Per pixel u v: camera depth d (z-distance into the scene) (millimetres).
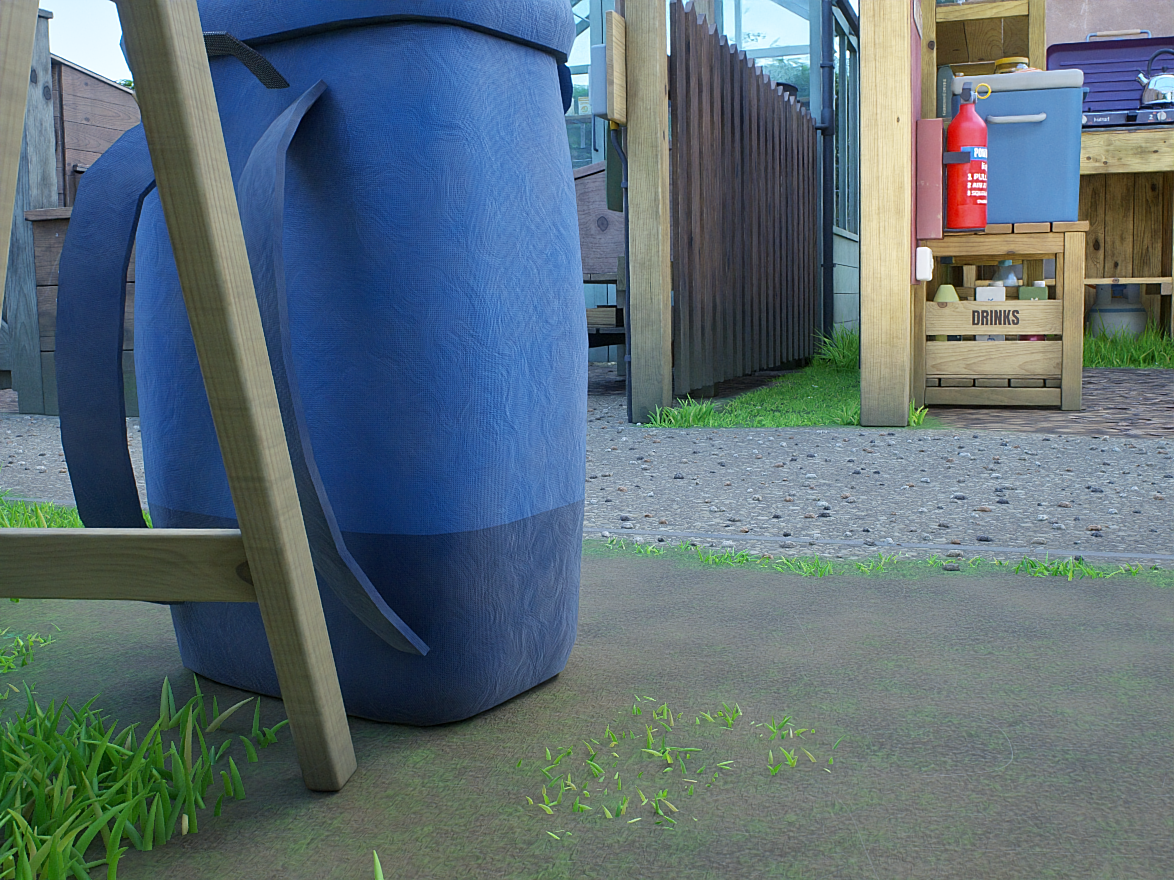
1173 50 4446
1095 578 1087
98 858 564
